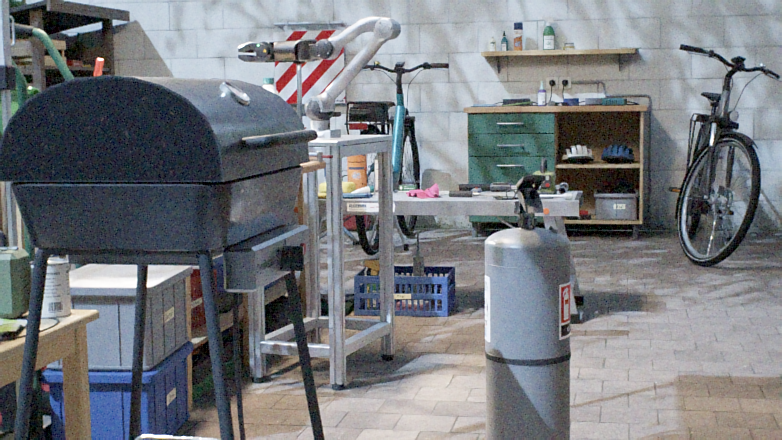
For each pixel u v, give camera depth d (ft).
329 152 11.892
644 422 10.841
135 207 6.039
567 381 8.794
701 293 17.618
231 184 6.042
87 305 9.837
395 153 23.712
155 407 9.986
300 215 15.445
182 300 10.828
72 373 7.750
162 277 10.181
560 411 8.736
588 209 25.631
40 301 6.282
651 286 18.308
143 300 7.725
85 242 6.155
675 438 10.332
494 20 25.665
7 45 7.902
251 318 12.436
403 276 16.090
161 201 6.000
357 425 10.879
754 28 24.618
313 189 13.582
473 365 13.192
